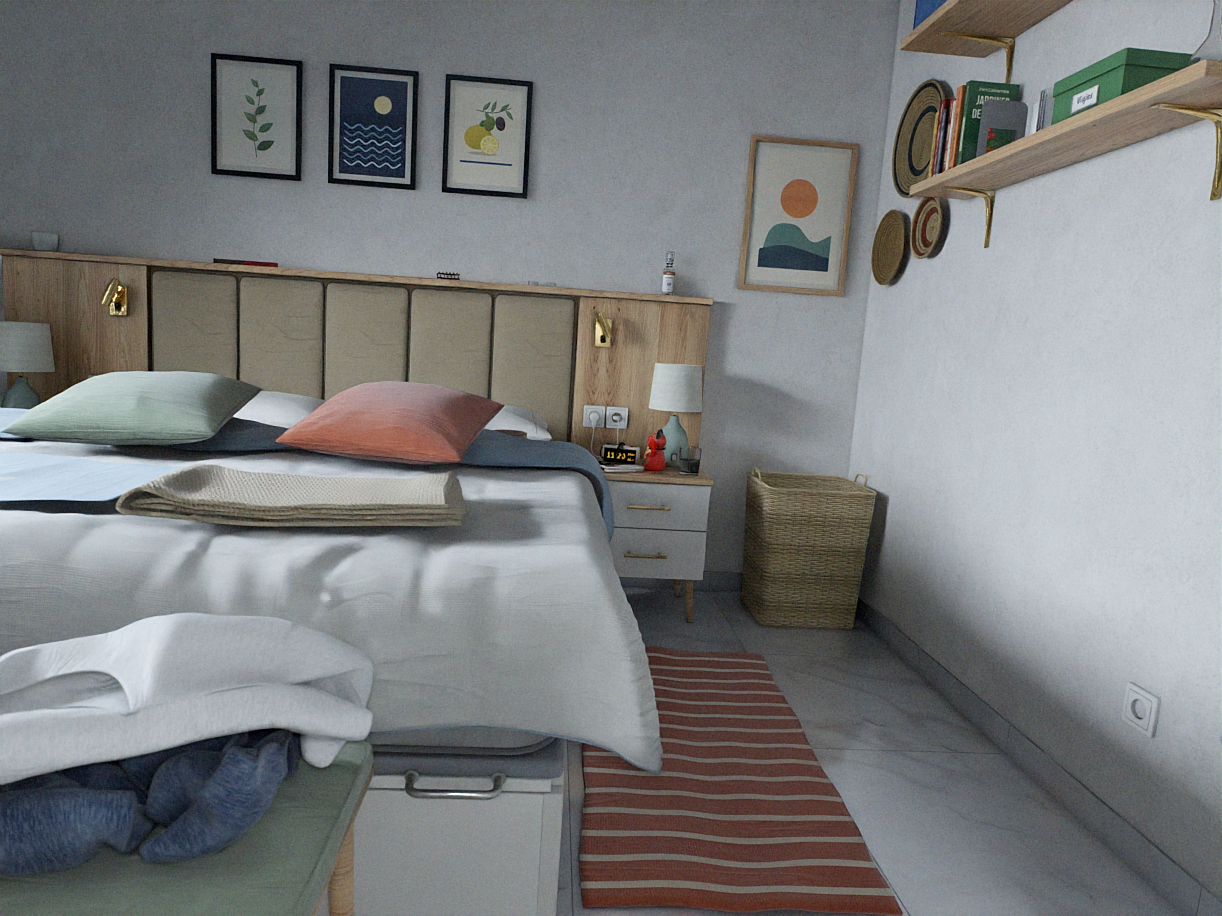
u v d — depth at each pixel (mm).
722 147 3016
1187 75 1343
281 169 2914
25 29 2804
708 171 3025
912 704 2300
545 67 2934
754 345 3133
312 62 2880
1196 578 1490
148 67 2847
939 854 1604
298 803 910
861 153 3052
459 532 1378
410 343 3005
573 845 1556
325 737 883
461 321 2995
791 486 3146
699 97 2984
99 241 2922
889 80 3020
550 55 2929
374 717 1080
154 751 787
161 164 2897
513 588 1103
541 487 1769
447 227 2994
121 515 1266
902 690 2394
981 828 1704
